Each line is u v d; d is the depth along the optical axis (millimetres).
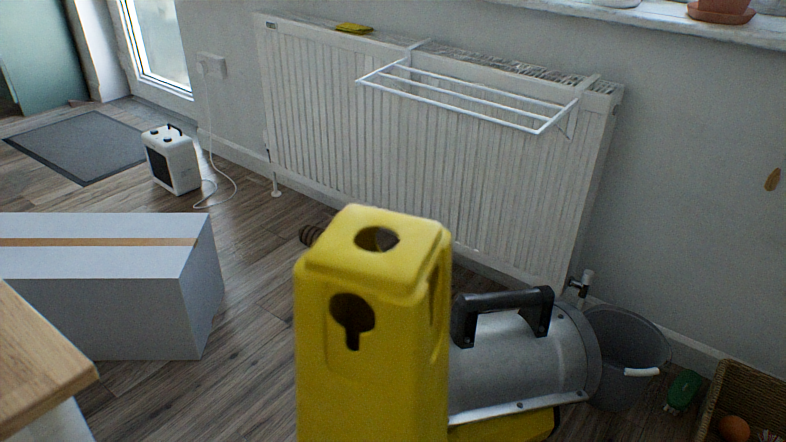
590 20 1265
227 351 1526
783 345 1325
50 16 2793
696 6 1184
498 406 1097
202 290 1517
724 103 1172
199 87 2403
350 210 463
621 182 1394
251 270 1829
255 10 1956
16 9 2664
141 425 1323
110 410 1358
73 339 1440
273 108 1930
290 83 1816
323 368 448
